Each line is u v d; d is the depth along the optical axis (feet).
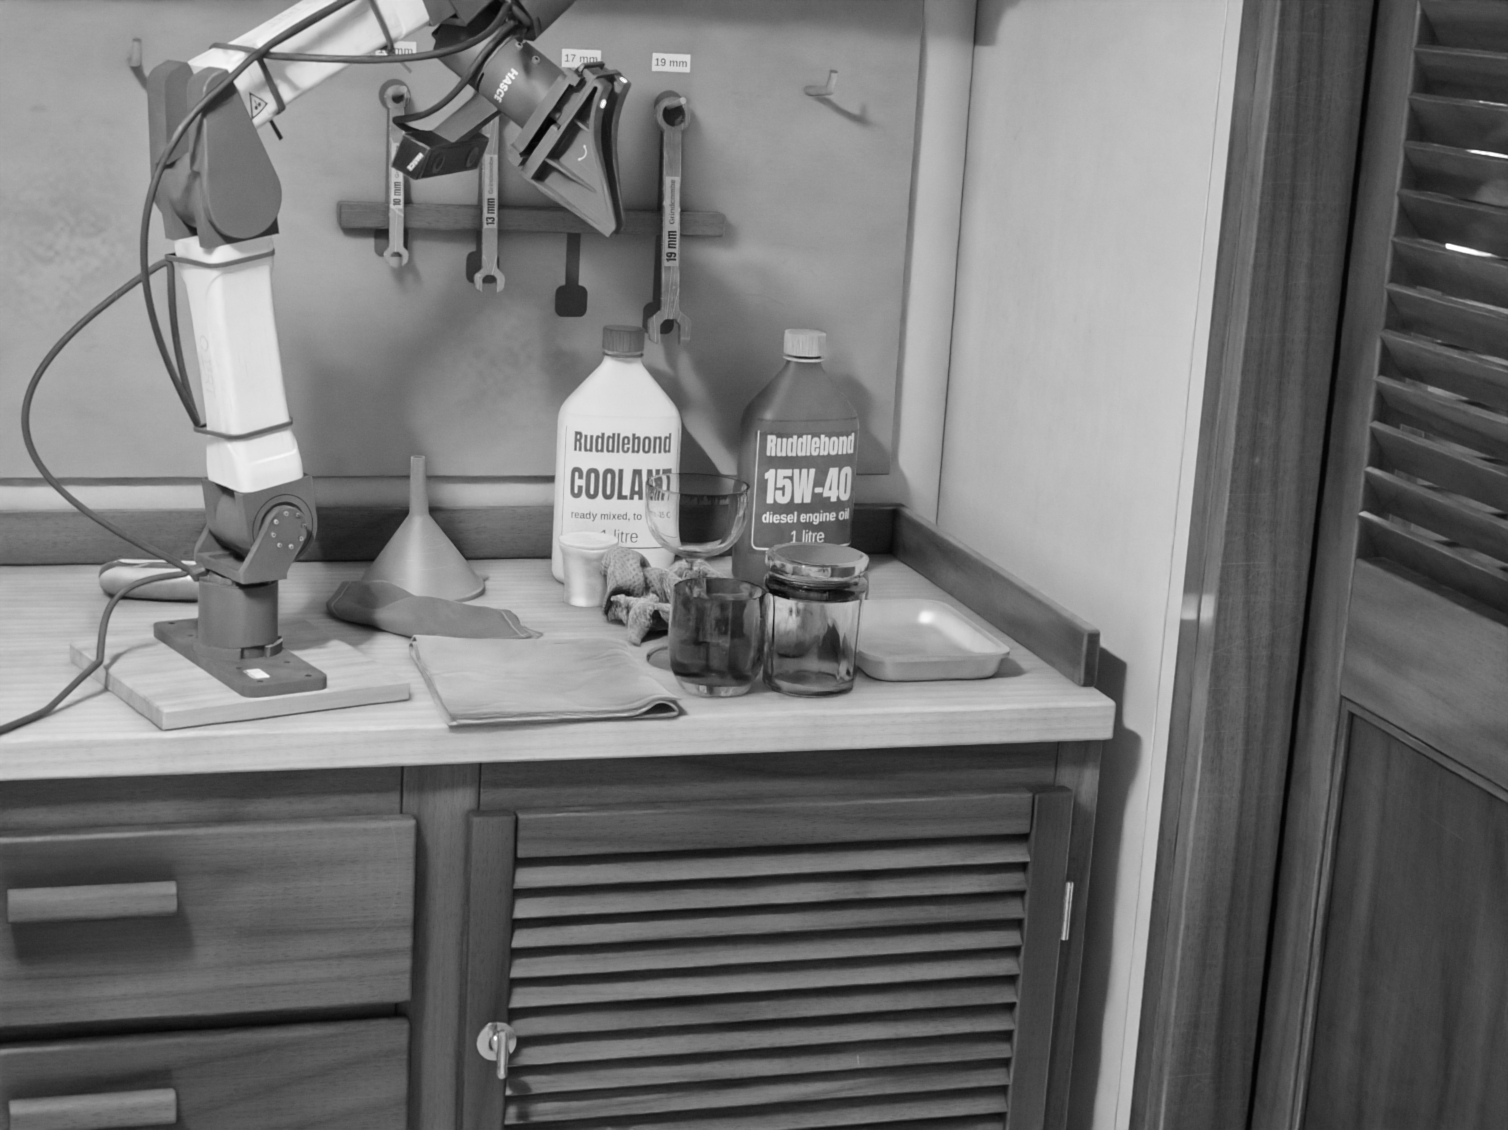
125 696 6.461
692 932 6.807
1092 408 7.452
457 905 6.659
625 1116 6.917
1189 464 6.871
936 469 8.594
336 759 6.396
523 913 6.651
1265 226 6.445
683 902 6.780
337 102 7.683
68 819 6.306
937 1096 7.178
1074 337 7.565
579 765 6.663
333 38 6.396
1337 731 6.673
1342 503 6.607
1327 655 6.691
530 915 6.654
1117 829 7.330
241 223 6.265
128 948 6.359
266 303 6.435
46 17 7.386
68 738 6.191
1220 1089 7.045
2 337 7.567
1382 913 6.512
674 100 7.920
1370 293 6.462
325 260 7.787
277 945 6.471
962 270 8.401
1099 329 7.399
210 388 6.475
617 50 7.889
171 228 6.382
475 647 7.014
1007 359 8.051
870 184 8.232
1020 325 7.949
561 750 6.565
